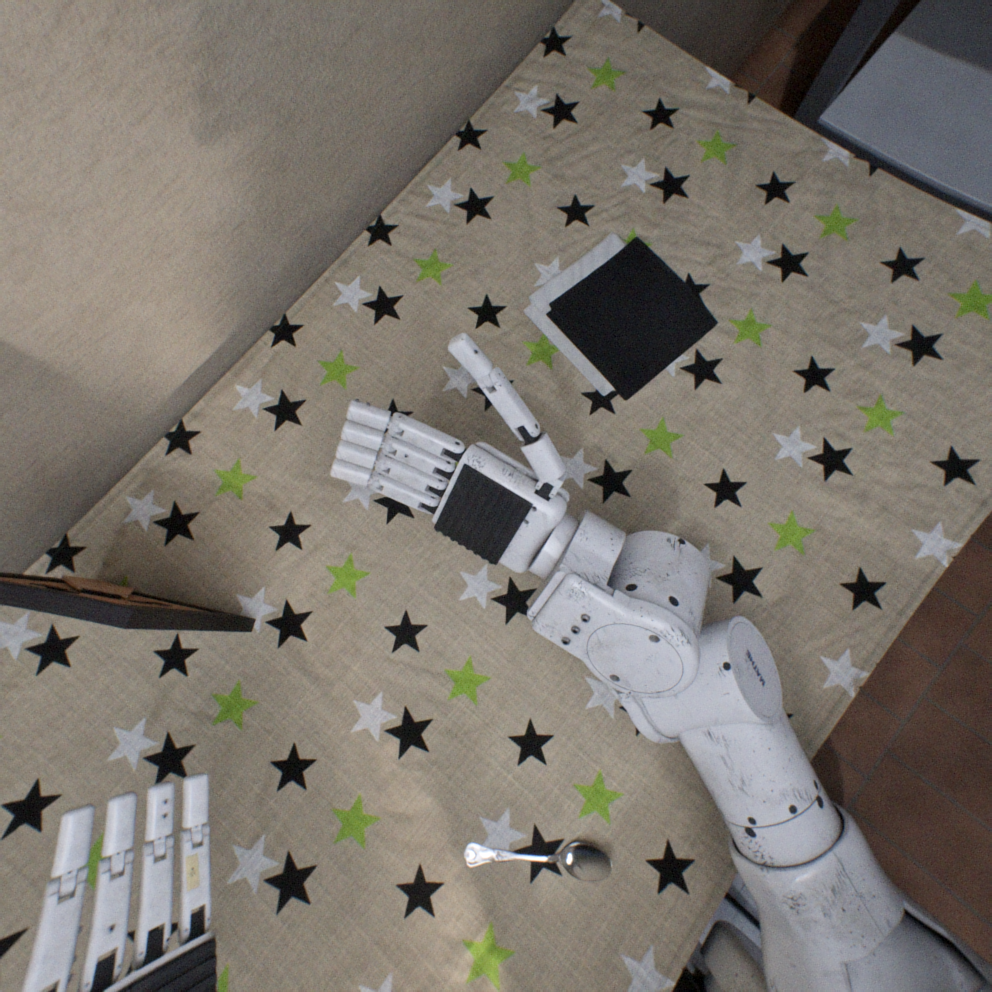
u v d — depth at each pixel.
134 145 0.538
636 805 0.639
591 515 0.476
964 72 1.468
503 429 0.732
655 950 0.613
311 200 0.738
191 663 0.682
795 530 0.697
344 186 0.768
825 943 0.458
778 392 0.733
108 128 0.517
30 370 0.594
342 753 0.657
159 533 0.715
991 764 1.379
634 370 0.737
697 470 0.715
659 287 0.753
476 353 0.401
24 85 0.469
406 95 0.756
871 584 0.682
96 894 0.399
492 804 0.643
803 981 0.472
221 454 0.734
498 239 0.787
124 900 0.400
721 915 0.952
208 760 0.660
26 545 0.736
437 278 0.778
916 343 0.742
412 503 0.511
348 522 0.712
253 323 0.794
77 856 0.395
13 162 0.487
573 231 0.787
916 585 0.681
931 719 1.398
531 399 0.739
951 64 1.473
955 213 0.776
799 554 0.691
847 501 0.703
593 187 0.800
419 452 0.480
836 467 0.712
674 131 0.815
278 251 0.747
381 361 0.755
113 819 0.407
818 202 0.786
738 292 0.763
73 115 0.496
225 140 0.599
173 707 0.672
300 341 0.763
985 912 1.329
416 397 0.744
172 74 0.529
